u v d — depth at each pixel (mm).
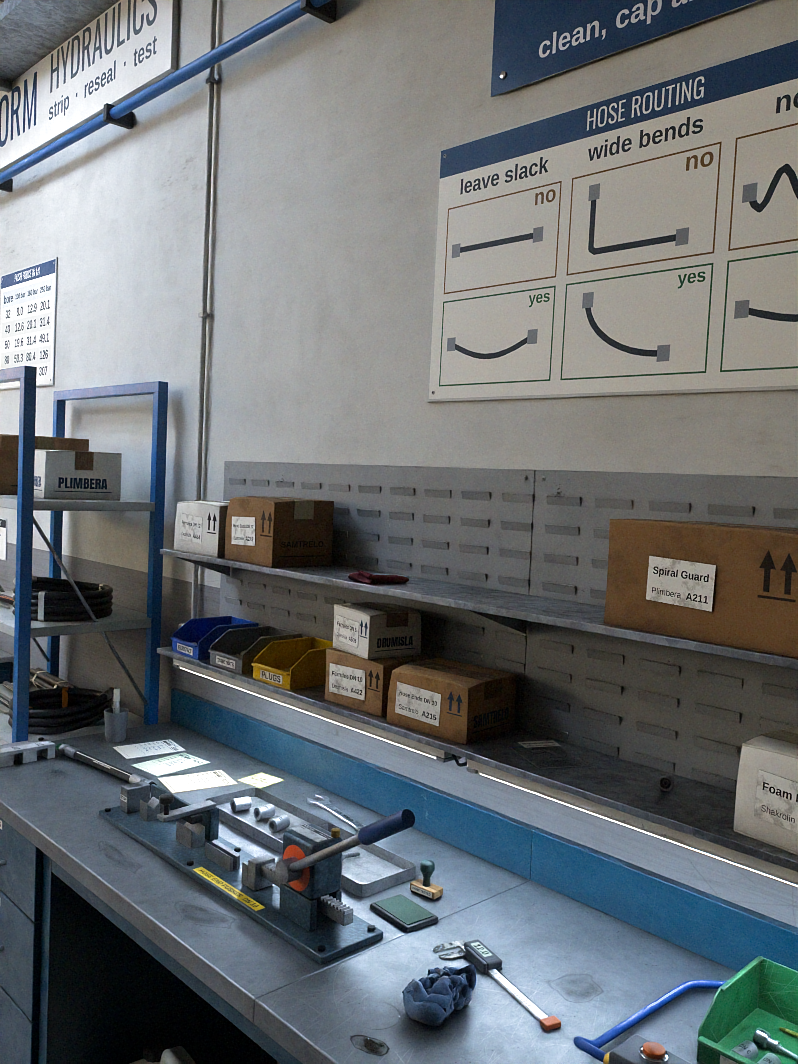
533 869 1596
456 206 1746
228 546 2010
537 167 1605
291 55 2137
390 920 1429
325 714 1754
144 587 2665
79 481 2443
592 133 1521
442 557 1763
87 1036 1832
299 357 2119
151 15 2582
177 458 2525
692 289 1390
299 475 2094
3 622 2349
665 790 1310
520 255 1633
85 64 2893
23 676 2280
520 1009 1207
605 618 1302
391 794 1862
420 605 1808
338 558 1991
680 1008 1226
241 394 2294
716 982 1271
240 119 2293
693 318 1389
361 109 1957
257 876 1488
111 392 2683
